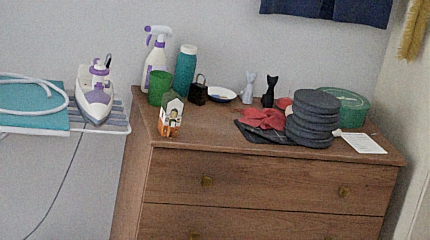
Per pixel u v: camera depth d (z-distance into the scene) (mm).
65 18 2667
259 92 2919
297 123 2589
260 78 2897
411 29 2668
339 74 2955
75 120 2468
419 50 2725
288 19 2828
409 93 2764
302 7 2725
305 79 2935
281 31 2841
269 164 2551
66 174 2815
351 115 2787
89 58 2739
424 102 2666
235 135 2570
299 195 2620
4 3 2607
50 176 2886
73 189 2925
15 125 2341
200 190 2538
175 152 2467
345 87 2982
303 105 2547
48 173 2880
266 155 2540
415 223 2660
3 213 2907
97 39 2717
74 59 2729
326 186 2628
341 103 2589
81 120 2473
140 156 2603
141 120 2576
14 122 2342
